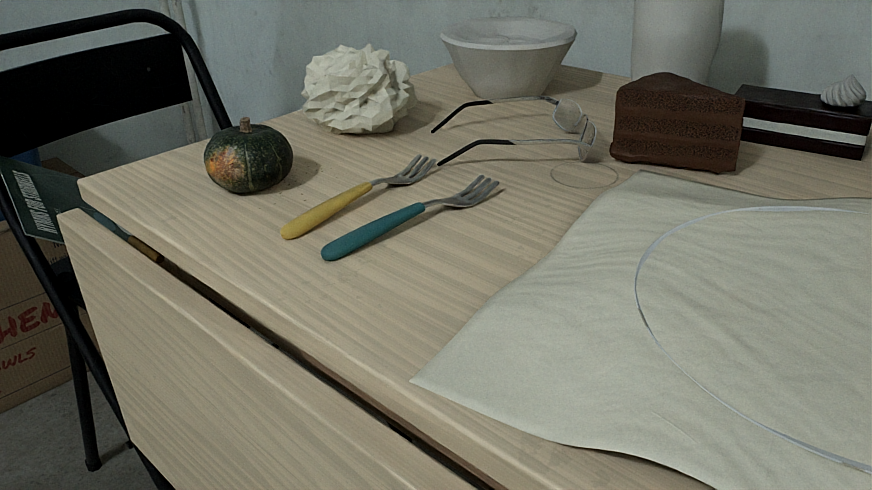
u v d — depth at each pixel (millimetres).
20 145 1007
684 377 328
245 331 453
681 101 571
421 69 1242
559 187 576
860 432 294
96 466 1268
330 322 415
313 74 688
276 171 569
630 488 299
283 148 576
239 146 555
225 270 472
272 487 480
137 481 1247
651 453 292
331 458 390
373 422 376
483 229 514
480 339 392
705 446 291
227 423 496
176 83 1187
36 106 1016
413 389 360
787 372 329
